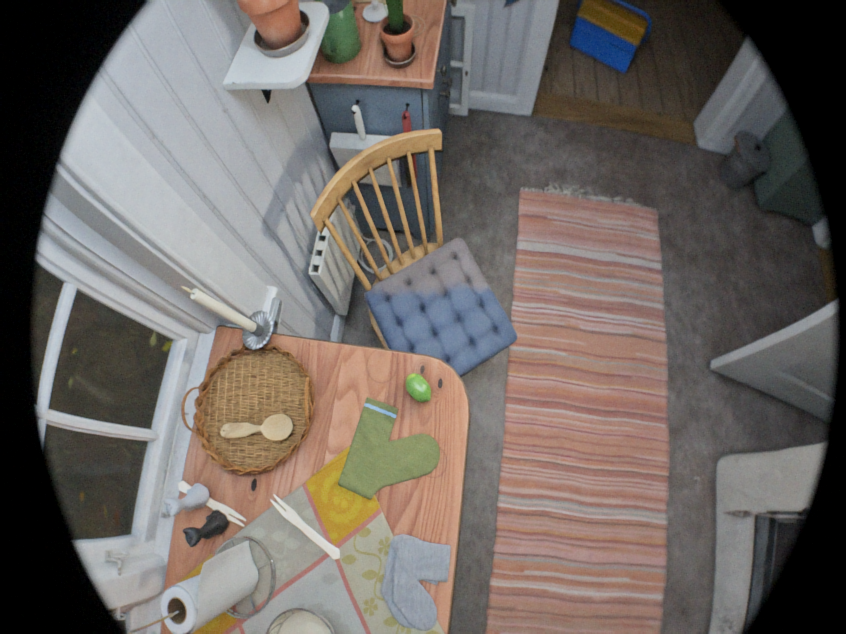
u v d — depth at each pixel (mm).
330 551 744
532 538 1423
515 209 1827
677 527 1415
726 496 1377
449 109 1970
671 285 1702
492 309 1155
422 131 935
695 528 1410
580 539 1416
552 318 1665
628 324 1649
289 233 1092
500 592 1373
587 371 1597
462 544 1430
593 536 1417
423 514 770
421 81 984
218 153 720
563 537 1420
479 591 1381
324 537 759
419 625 706
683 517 1424
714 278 1708
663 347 1617
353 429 820
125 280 620
